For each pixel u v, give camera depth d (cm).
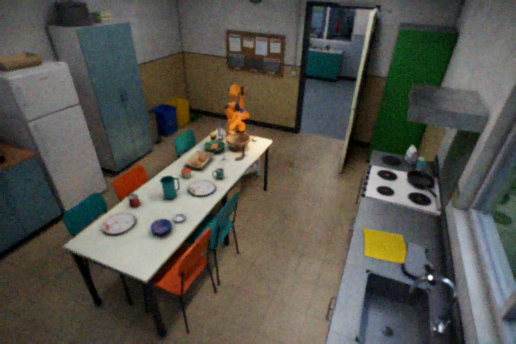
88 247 221.3
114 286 281.1
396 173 289.5
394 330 179.7
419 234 221.8
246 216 369.7
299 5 456.3
